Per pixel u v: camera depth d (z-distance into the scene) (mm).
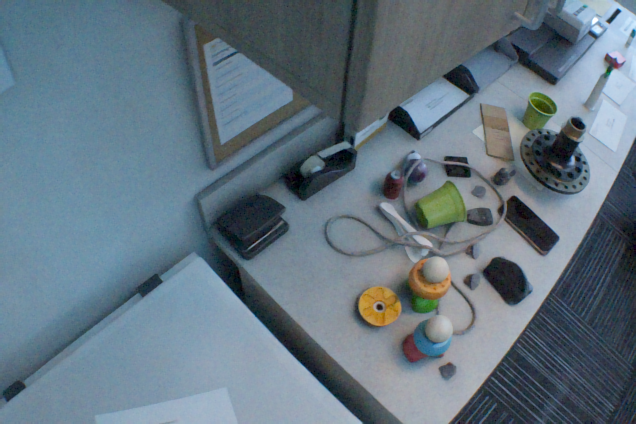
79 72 501
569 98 1263
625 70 1424
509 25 469
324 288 869
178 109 682
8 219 541
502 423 1542
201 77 657
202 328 749
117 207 713
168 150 724
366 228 951
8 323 648
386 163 1054
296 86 389
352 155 994
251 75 736
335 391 973
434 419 728
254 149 906
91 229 694
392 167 1048
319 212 967
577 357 1696
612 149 1146
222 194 887
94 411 643
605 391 1595
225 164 867
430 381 770
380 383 766
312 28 326
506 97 1229
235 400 682
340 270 893
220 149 806
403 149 1082
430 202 913
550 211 1002
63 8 423
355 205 982
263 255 903
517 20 454
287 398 690
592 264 1971
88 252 721
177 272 808
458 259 918
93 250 728
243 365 717
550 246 934
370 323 810
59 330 776
